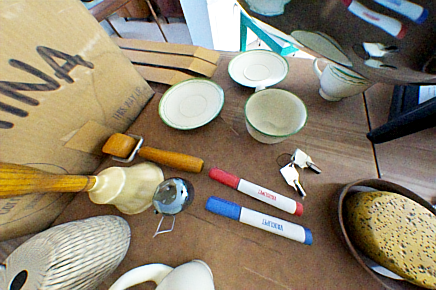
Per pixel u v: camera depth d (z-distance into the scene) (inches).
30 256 3.84
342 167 6.75
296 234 5.14
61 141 6.13
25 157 5.26
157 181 6.98
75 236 4.30
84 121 6.73
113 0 32.83
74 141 6.55
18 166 3.11
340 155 7.05
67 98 5.92
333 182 6.46
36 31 4.71
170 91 9.73
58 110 5.76
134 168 6.56
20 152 5.11
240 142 7.98
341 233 4.89
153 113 9.81
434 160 6.50
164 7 75.75
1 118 4.54
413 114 5.40
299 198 6.28
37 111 5.22
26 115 5.00
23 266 3.74
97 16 30.66
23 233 5.84
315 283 4.92
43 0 4.68
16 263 3.79
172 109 9.26
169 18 88.43
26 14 4.45
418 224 4.34
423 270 3.86
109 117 7.82
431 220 4.36
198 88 10.01
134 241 6.10
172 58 11.94
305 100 9.02
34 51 4.78
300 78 10.07
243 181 6.34
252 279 5.13
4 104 4.52
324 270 5.06
